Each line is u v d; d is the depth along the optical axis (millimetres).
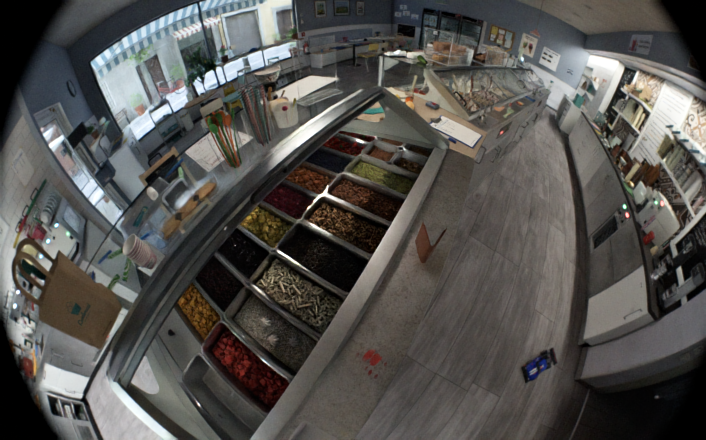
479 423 912
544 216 1975
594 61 2161
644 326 423
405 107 978
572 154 2933
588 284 1383
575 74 3231
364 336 551
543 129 3453
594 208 1664
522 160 2594
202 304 697
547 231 1850
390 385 1154
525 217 1961
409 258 692
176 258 412
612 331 723
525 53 4064
